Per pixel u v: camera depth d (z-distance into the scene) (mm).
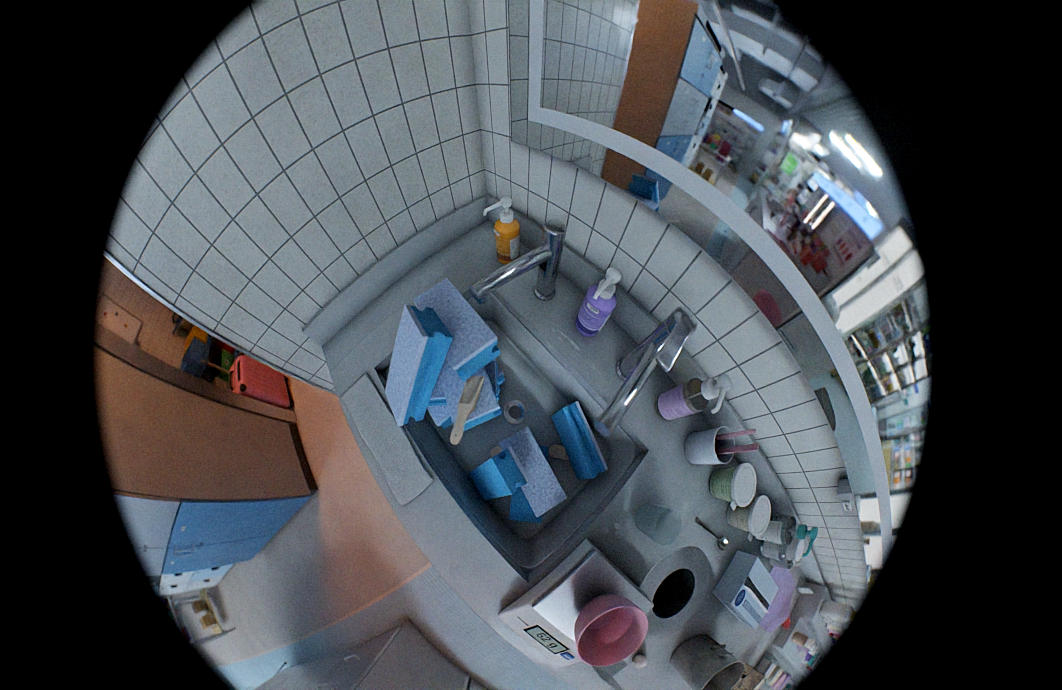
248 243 191
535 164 354
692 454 323
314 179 227
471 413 293
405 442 368
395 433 374
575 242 425
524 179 404
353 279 430
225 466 465
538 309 474
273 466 796
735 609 149
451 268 527
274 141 131
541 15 99
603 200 306
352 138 225
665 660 160
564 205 378
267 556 752
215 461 416
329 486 1070
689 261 251
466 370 292
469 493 406
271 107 90
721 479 285
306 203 243
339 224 322
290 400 1293
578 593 226
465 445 504
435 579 893
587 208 343
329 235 319
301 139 163
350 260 393
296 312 353
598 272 413
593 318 382
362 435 369
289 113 119
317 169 219
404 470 349
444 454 454
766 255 130
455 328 299
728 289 218
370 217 364
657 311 360
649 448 357
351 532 966
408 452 361
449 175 422
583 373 418
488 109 314
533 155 340
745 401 268
